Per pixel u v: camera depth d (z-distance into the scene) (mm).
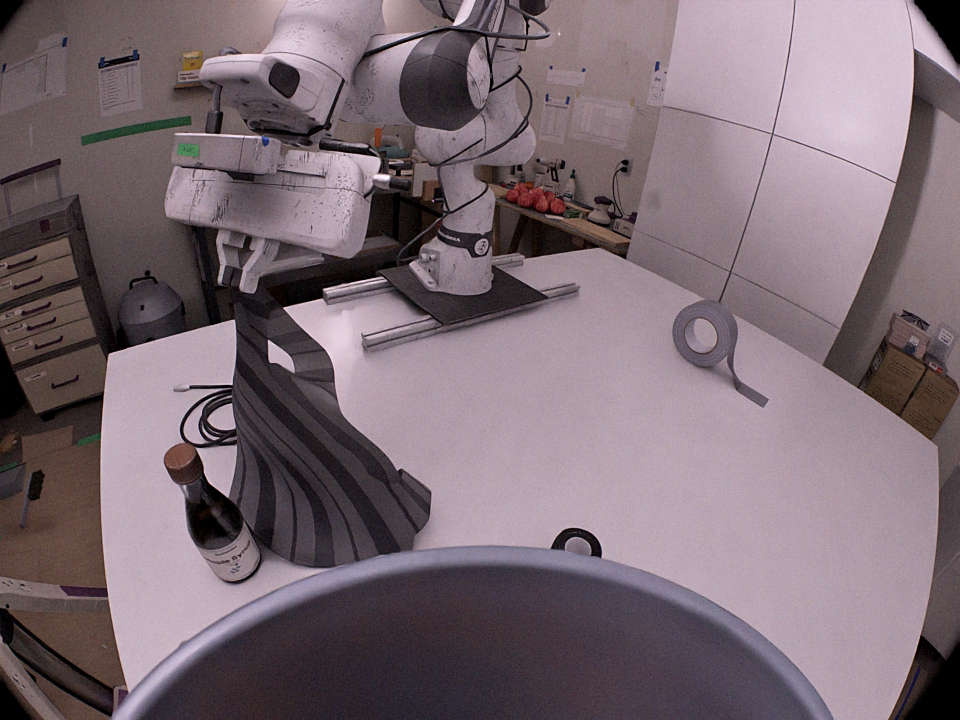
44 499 1102
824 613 373
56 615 776
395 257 2147
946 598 668
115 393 590
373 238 2196
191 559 392
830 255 995
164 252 1897
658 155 1370
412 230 2866
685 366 855
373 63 330
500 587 179
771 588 417
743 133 1097
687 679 159
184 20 1351
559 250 2689
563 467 587
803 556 454
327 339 802
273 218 296
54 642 697
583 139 2270
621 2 1739
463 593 179
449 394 702
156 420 559
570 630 189
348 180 287
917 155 942
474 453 596
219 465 513
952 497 926
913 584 372
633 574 168
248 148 239
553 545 424
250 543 381
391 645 191
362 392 682
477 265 919
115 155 1489
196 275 2078
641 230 1531
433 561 169
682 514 524
